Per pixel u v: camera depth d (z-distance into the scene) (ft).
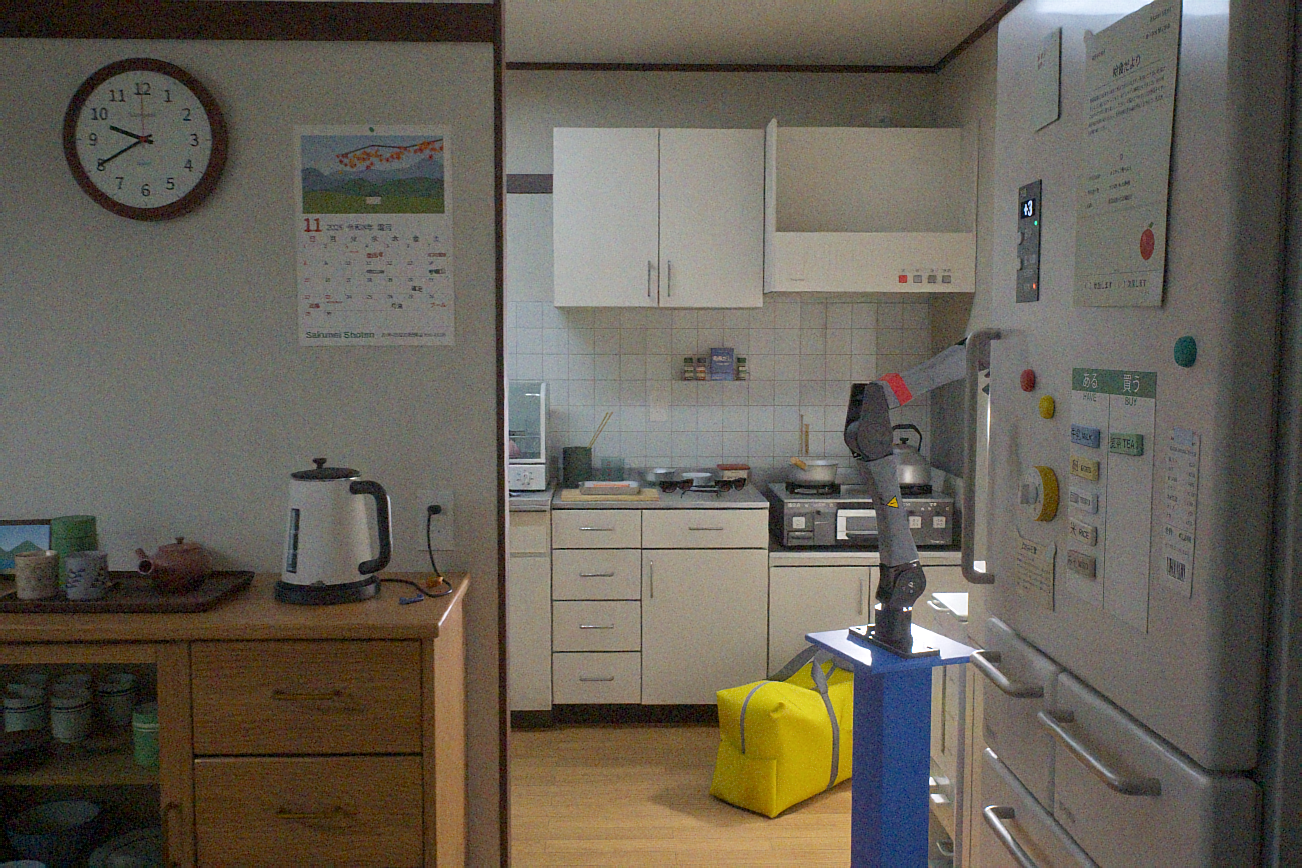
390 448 7.231
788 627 12.872
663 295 13.208
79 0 6.936
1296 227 3.241
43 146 7.032
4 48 6.982
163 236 7.093
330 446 7.219
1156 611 3.632
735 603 12.835
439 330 7.173
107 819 7.301
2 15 6.930
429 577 6.788
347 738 5.995
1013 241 4.920
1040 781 4.626
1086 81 4.150
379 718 5.992
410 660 5.974
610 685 12.864
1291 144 3.265
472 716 7.375
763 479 14.504
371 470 7.238
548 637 12.700
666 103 14.182
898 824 6.529
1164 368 3.579
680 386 14.440
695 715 13.183
